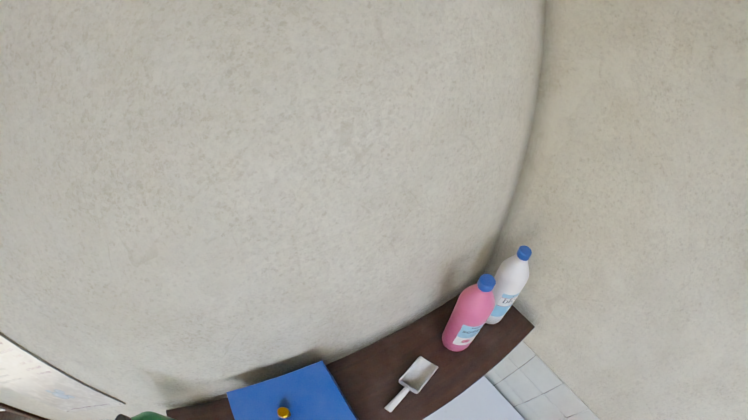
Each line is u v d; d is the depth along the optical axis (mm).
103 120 113
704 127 121
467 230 525
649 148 232
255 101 198
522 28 299
